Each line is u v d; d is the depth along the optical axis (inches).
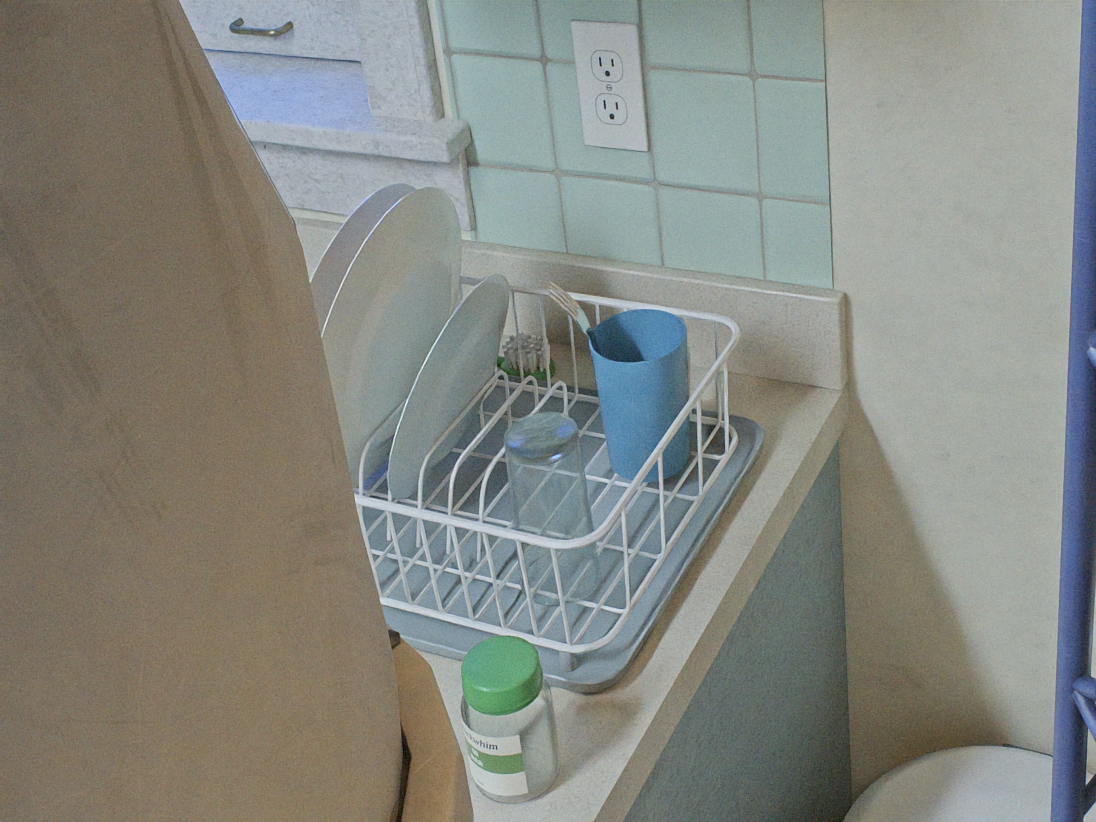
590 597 54.41
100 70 2.69
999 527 62.86
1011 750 64.91
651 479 57.51
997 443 61.15
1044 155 55.05
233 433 3.12
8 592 2.84
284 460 3.30
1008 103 54.79
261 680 3.31
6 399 2.72
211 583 3.13
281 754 3.40
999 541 63.16
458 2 63.03
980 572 64.26
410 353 57.48
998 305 58.46
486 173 66.28
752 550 55.66
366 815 3.72
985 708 67.33
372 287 53.90
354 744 3.65
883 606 67.33
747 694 58.68
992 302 58.52
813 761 67.14
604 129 62.34
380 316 54.36
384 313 54.49
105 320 2.80
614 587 54.66
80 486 2.86
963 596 65.19
